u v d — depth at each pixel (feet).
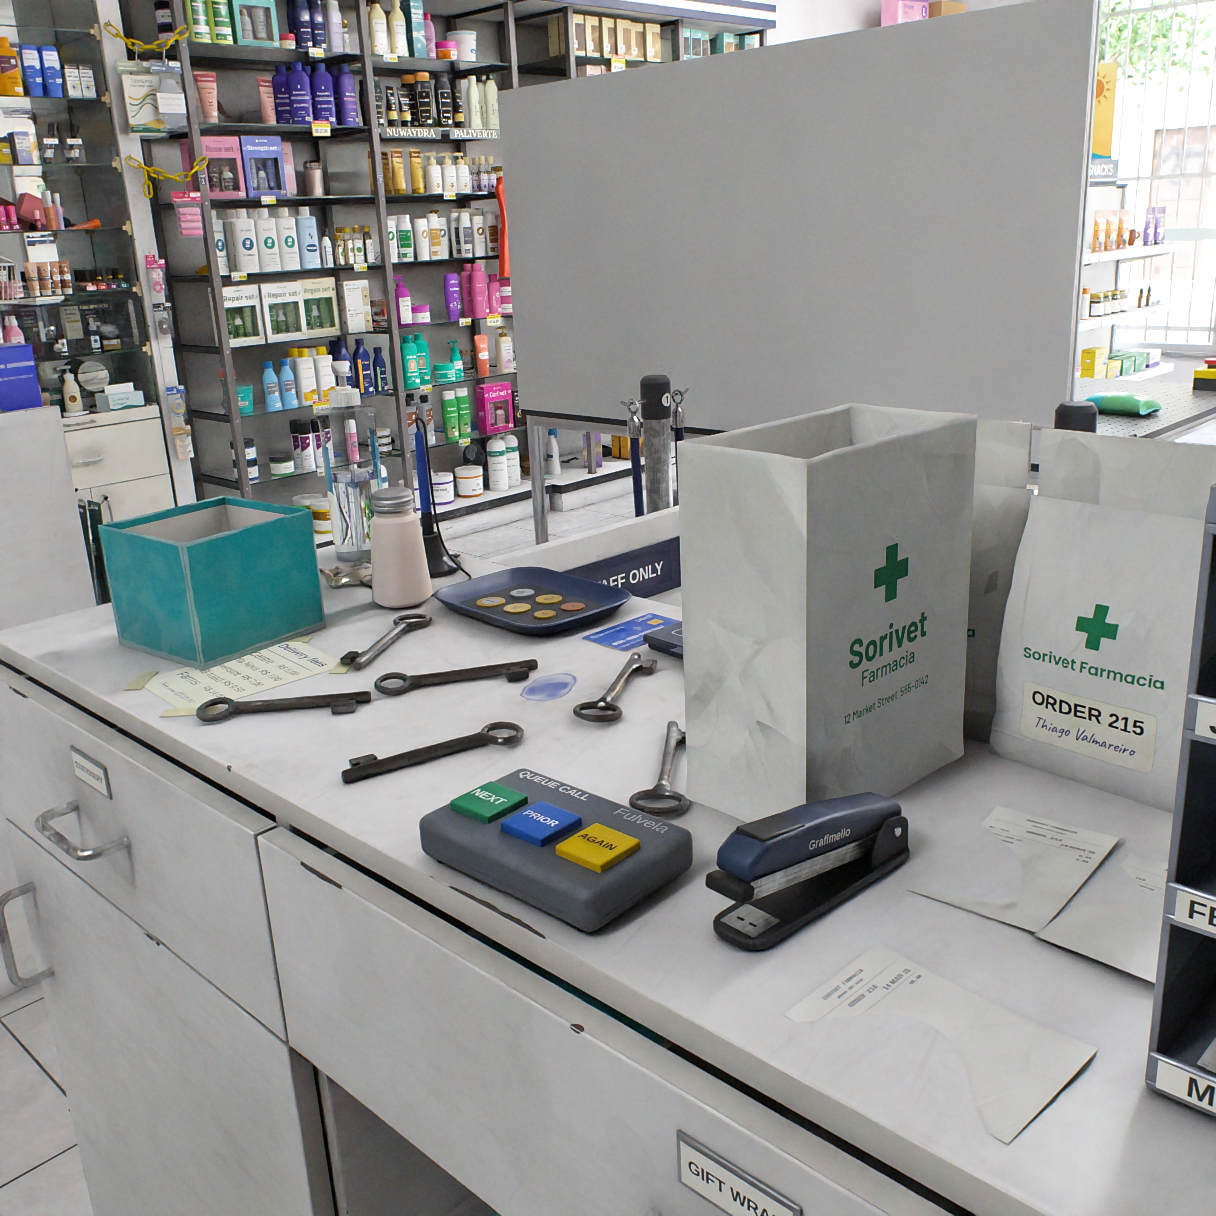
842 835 2.002
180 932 2.939
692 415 9.867
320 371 14.971
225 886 2.667
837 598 2.126
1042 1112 1.528
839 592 2.127
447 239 16.288
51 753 3.293
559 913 1.968
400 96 15.281
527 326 11.007
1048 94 7.228
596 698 2.929
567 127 10.043
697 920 1.984
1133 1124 1.501
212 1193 3.275
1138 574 2.258
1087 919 1.926
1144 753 2.266
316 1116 2.753
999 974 1.805
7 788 3.680
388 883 2.629
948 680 2.444
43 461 6.548
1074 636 2.330
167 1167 3.506
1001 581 2.495
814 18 22.677
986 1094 1.563
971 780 2.416
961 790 2.377
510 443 17.623
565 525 17.113
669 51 20.030
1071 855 2.109
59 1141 5.794
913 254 8.114
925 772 2.440
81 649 3.479
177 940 2.968
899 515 2.210
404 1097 2.308
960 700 2.482
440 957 2.075
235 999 2.796
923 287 8.123
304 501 15.712
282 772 2.612
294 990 2.546
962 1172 1.448
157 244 14.333
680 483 2.205
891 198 8.124
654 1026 1.803
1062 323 7.516
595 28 16.994
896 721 2.342
